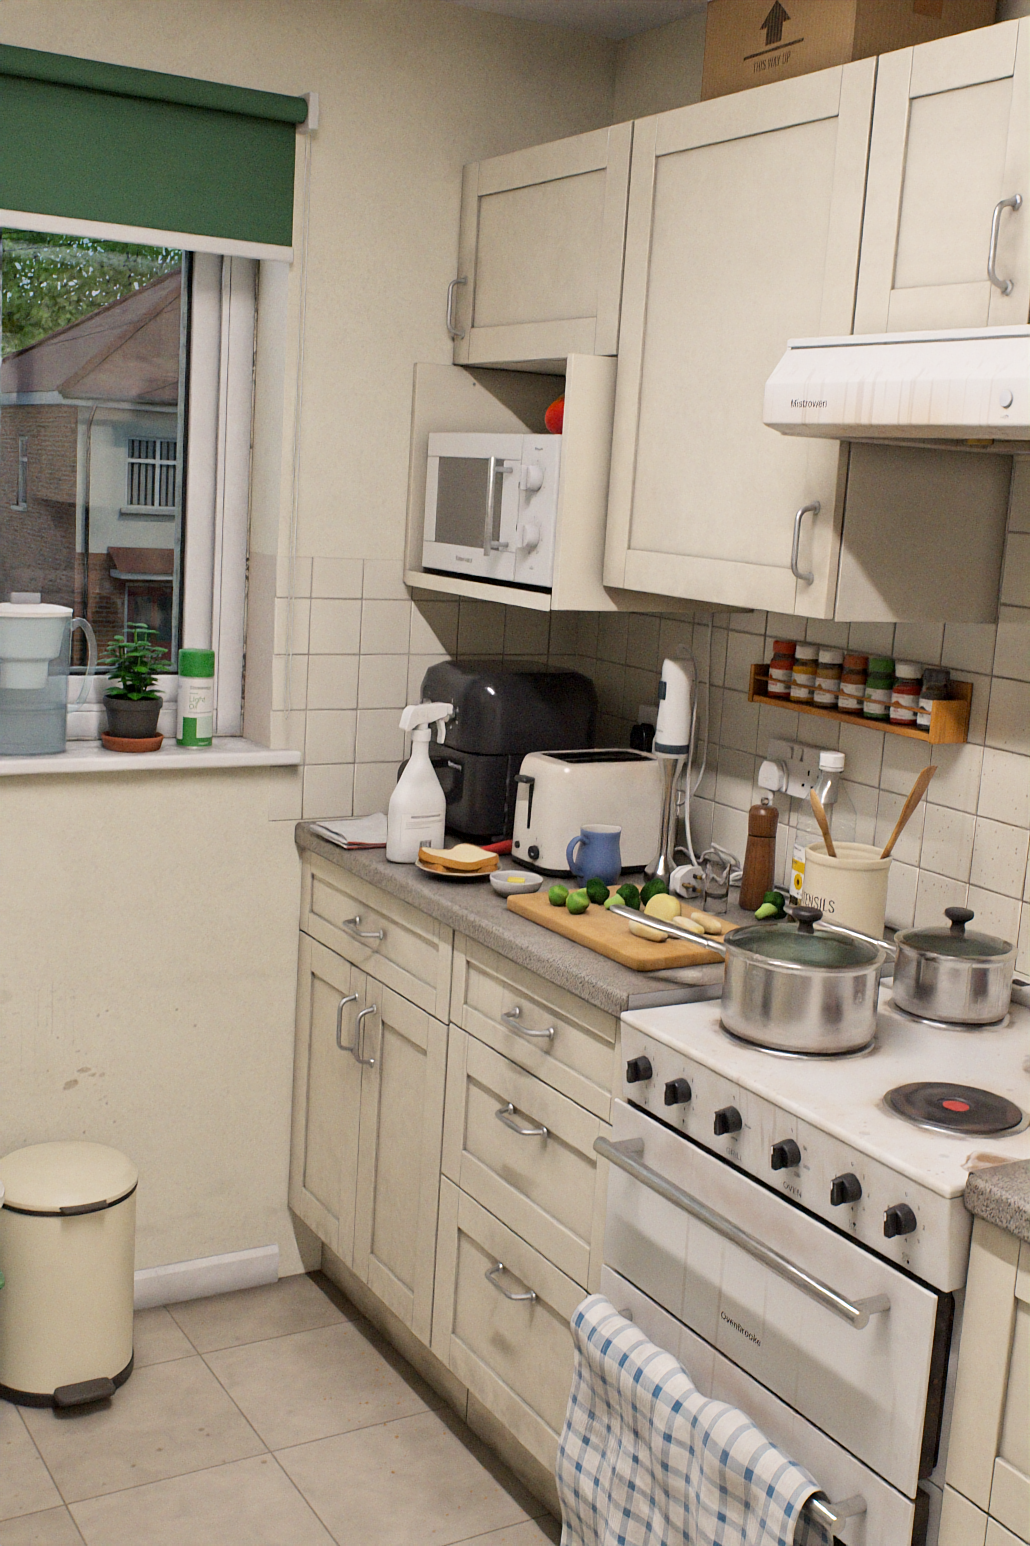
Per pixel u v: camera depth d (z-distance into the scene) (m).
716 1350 2.021
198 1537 2.465
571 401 2.617
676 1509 1.972
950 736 2.435
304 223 2.921
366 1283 2.941
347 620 3.096
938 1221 1.694
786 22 2.326
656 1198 2.113
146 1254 3.115
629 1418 2.041
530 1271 2.449
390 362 3.049
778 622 2.818
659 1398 1.986
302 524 3.018
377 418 3.055
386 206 2.992
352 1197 2.981
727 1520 1.882
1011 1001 2.320
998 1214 1.631
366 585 3.102
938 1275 1.706
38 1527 2.465
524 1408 2.477
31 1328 2.750
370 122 2.950
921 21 2.246
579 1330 2.129
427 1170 2.724
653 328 2.565
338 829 2.973
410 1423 2.794
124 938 2.985
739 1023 2.066
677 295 2.510
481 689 2.957
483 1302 2.590
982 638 2.426
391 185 2.990
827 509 2.227
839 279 2.192
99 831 2.927
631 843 2.840
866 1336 1.784
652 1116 2.154
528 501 2.761
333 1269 3.253
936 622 2.343
